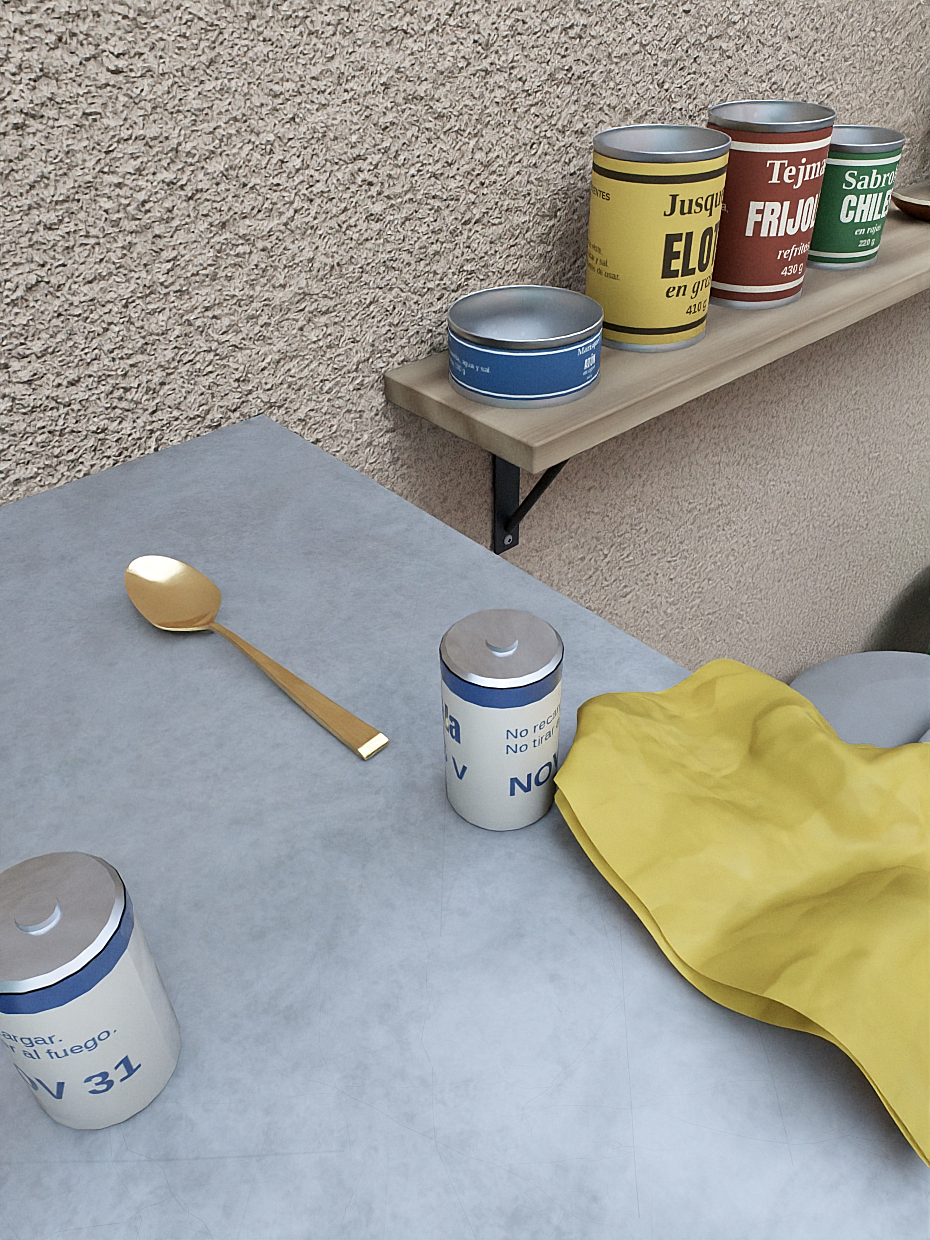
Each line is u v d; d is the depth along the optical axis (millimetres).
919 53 781
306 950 254
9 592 388
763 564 1030
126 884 272
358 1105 221
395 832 285
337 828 287
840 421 995
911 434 1139
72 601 382
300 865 276
